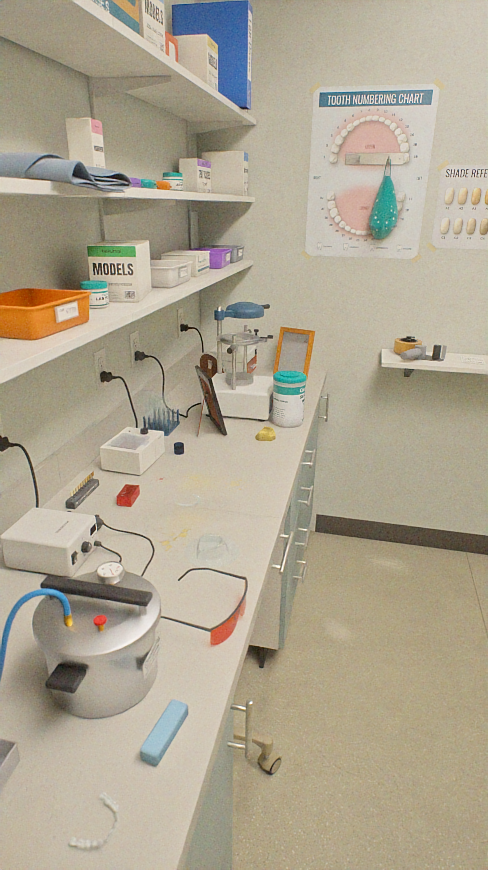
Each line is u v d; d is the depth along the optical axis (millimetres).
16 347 886
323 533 2781
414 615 2232
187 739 758
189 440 1715
